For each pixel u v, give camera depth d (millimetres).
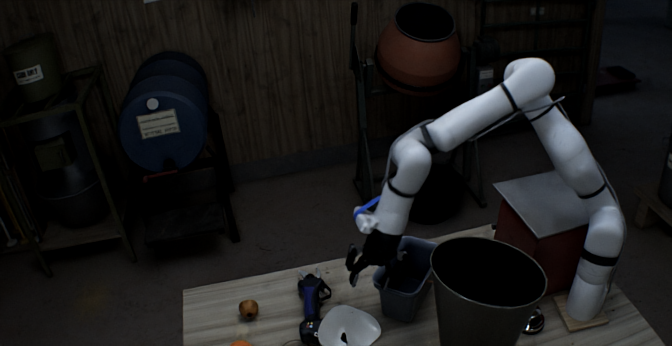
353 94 3370
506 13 3293
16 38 2597
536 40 3370
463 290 1211
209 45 2962
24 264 2883
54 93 2437
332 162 3614
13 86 2743
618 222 1068
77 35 2706
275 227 3066
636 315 1227
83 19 2667
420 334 1276
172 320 2462
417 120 3593
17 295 2636
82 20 2668
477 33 3329
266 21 2969
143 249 2962
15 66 2245
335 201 3248
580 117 3829
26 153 2910
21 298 2614
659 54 5285
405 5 2568
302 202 3265
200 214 2687
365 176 3056
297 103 3311
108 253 2946
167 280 2719
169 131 2428
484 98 1002
